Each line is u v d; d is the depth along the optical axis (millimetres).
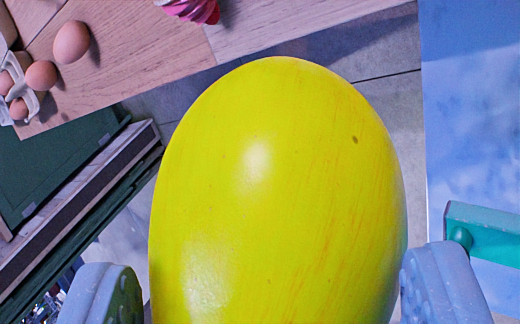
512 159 421
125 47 510
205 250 74
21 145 1880
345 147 81
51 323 9954
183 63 453
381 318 82
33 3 619
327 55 1332
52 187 1982
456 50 406
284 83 87
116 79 563
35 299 1689
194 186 80
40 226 1755
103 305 69
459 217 396
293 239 73
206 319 72
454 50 407
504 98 397
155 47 471
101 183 1985
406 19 1110
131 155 2114
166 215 83
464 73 412
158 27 449
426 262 69
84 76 623
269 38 361
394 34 1154
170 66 470
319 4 314
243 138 79
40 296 1706
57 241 1811
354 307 76
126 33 494
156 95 2081
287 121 80
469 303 61
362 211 78
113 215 1989
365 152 83
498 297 519
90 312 68
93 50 566
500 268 496
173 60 461
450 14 393
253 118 81
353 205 77
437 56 422
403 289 80
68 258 1850
